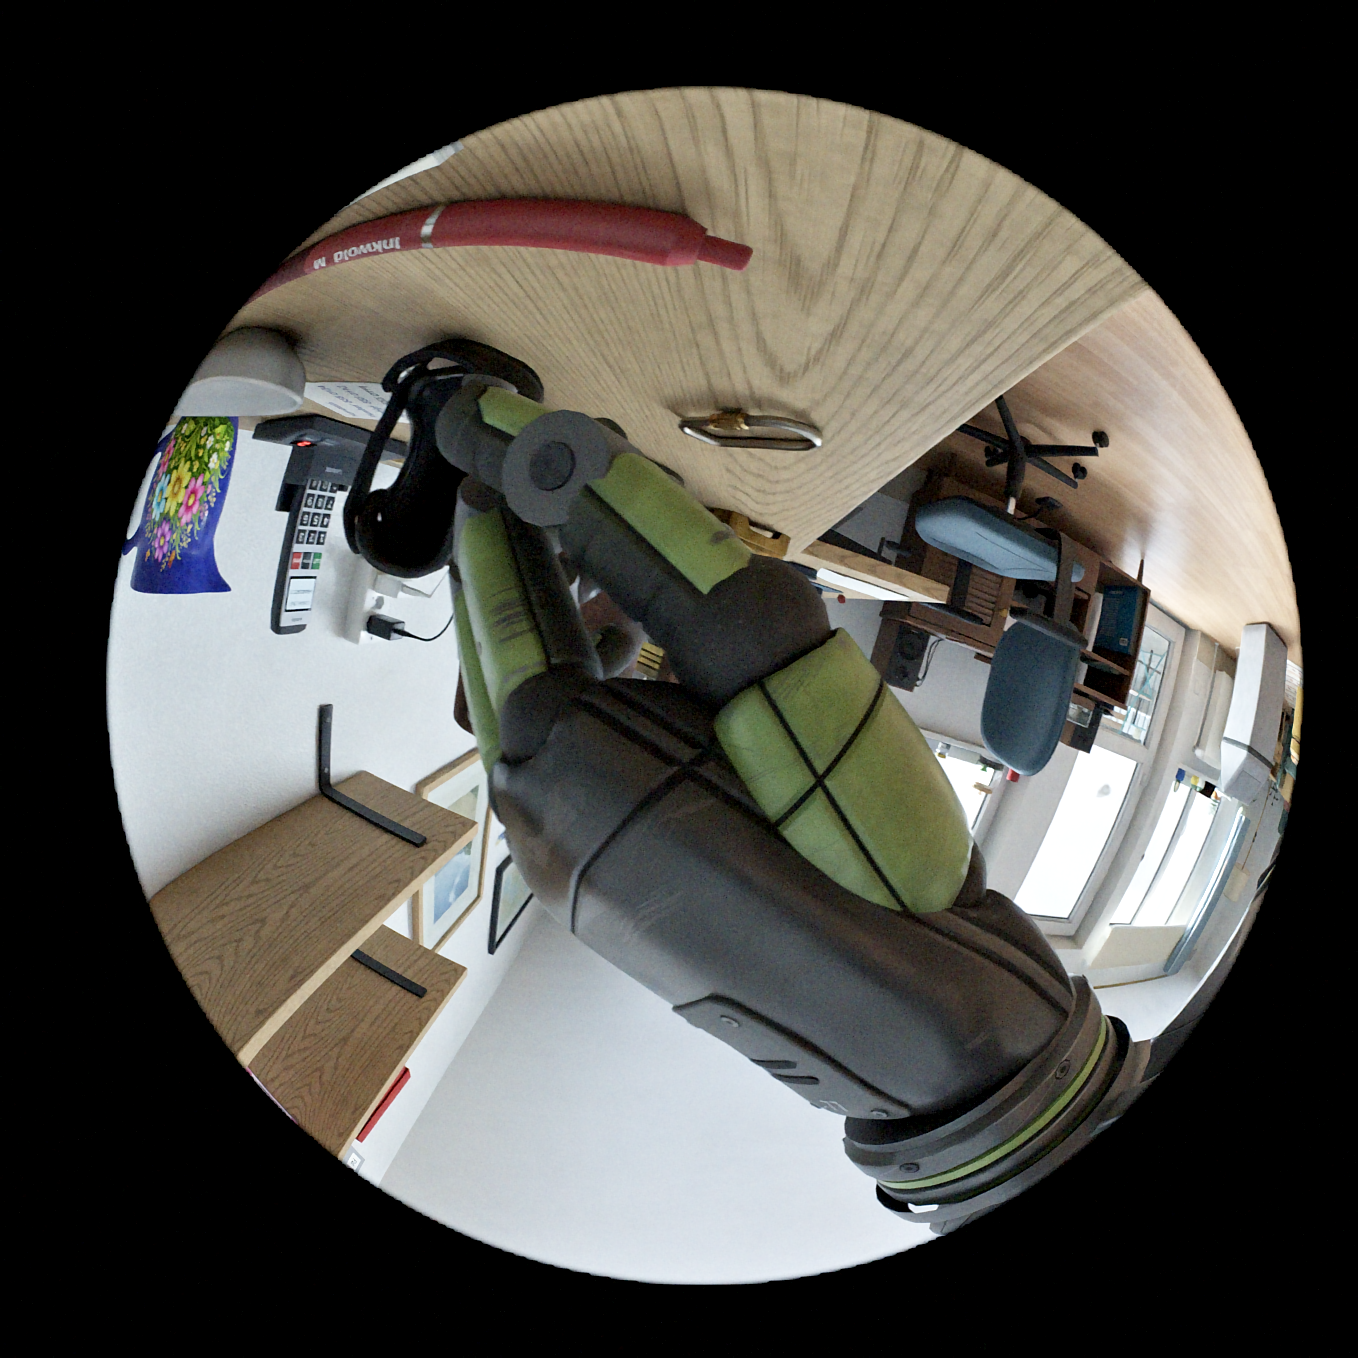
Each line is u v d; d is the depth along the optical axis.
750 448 0.206
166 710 0.296
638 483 0.067
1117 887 2.453
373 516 0.147
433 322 0.114
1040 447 1.225
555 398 0.192
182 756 0.330
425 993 0.708
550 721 0.066
